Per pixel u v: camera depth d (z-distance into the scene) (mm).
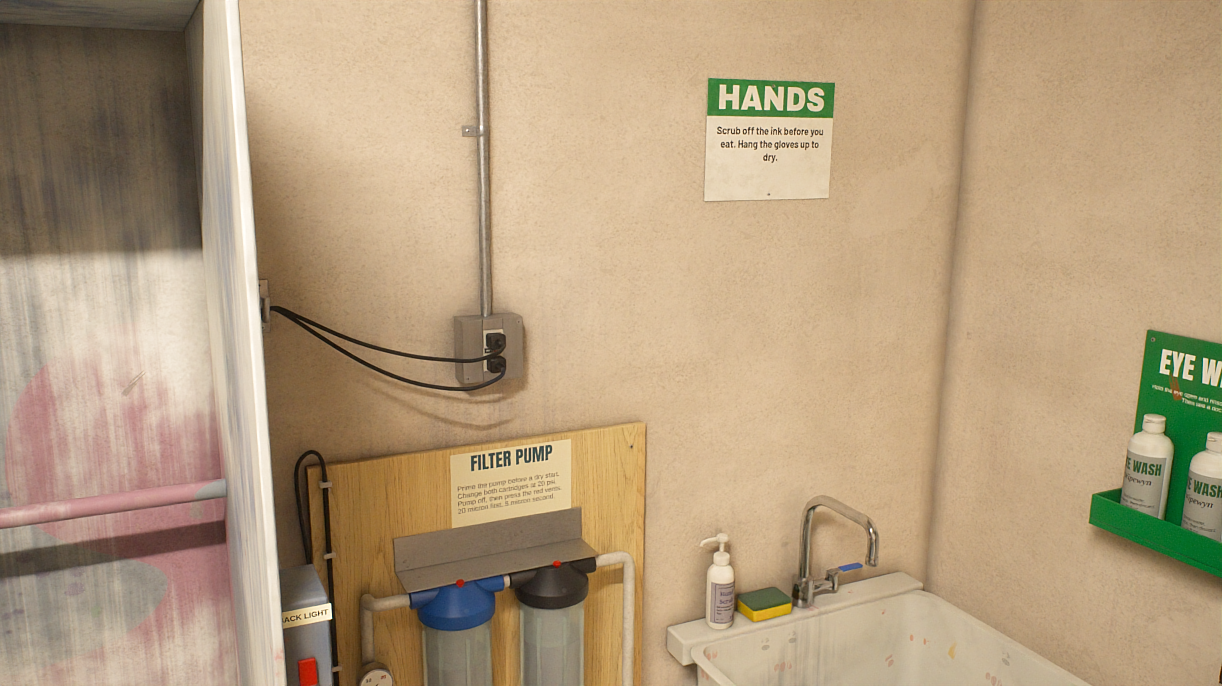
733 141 1760
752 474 1934
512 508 1692
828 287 1925
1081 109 1748
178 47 1239
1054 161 1809
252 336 782
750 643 1911
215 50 840
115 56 1210
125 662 1361
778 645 1944
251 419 833
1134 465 1623
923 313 2050
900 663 2104
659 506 1851
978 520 2056
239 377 912
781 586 2027
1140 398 1686
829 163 1863
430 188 1536
